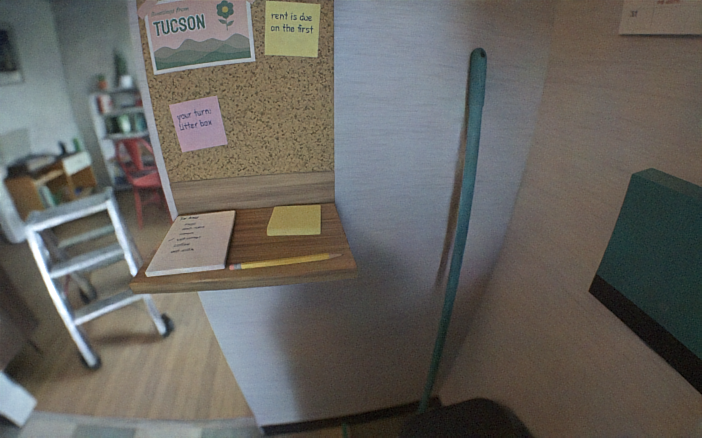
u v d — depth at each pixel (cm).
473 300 71.9
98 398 95.7
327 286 59.5
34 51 211.1
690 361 21.0
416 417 51.7
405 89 42.3
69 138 283.2
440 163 49.9
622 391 31.7
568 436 40.5
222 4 30.9
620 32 28.3
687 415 21.5
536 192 51.3
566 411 42.1
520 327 57.1
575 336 42.1
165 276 29.8
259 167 43.2
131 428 87.4
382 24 36.9
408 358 80.2
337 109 42.2
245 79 36.5
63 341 119.0
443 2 36.3
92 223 244.3
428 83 42.4
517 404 56.2
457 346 82.6
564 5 36.5
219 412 99.9
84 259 107.1
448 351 83.0
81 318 103.5
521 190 55.6
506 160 52.1
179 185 41.8
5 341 85.0
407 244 57.7
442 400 96.2
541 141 48.4
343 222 52.4
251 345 65.1
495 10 37.7
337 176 47.7
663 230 24.1
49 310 137.0
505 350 62.1
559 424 43.2
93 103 274.7
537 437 48.5
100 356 115.4
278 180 44.6
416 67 40.9
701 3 17.4
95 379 103.6
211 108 37.4
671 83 23.8
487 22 38.6
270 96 38.3
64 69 261.3
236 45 34.0
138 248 207.1
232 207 45.4
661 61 24.3
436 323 73.7
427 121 45.6
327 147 43.6
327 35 35.5
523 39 40.6
